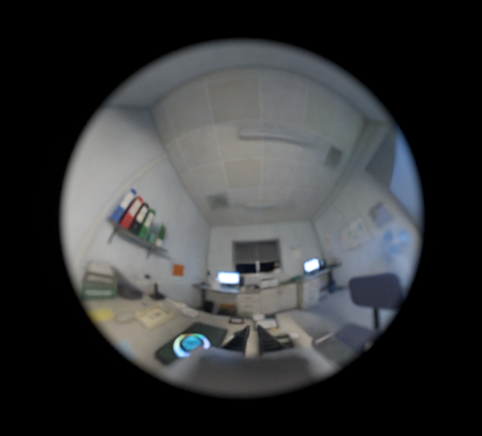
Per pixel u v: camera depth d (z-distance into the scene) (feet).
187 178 4.333
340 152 1.934
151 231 2.273
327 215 5.644
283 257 6.844
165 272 2.491
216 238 8.570
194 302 3.509
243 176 4.619
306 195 5.554
